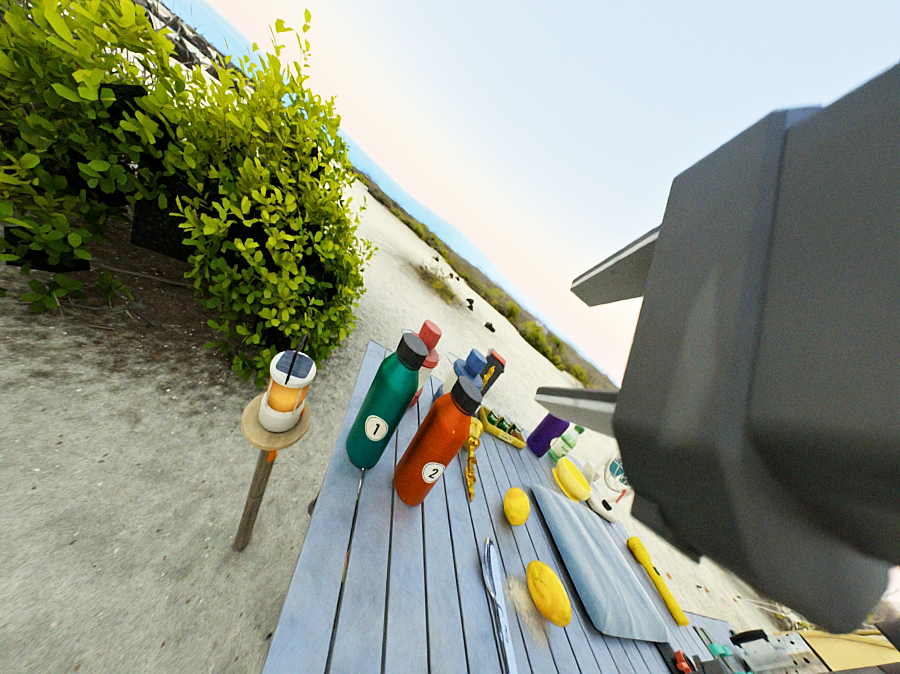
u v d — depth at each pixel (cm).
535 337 1141.8
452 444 30.6
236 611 59.6
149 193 93.1
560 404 10.3
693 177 7.3
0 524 49.2
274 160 104.5
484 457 58.0
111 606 50.2
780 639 106.9
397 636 23.9
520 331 1222.4
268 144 92.1
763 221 5.2
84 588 49.8
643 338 6.5
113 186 80.8
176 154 83.6
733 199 5.9
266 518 76.2
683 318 5.8
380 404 30.6
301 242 107.5
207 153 106.7
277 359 44.8
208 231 79.3
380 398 30.5
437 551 33.1
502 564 38.8
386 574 27.3
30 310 77.3
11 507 51.2
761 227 5.2
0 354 66.3
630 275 10.8
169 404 82.2
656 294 6.8
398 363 30.1
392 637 23.6
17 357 67.9
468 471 48.0
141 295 104.8
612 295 12.4
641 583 60.9
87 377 74.1
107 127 78.2
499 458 62.1
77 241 78.6
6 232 74.9
